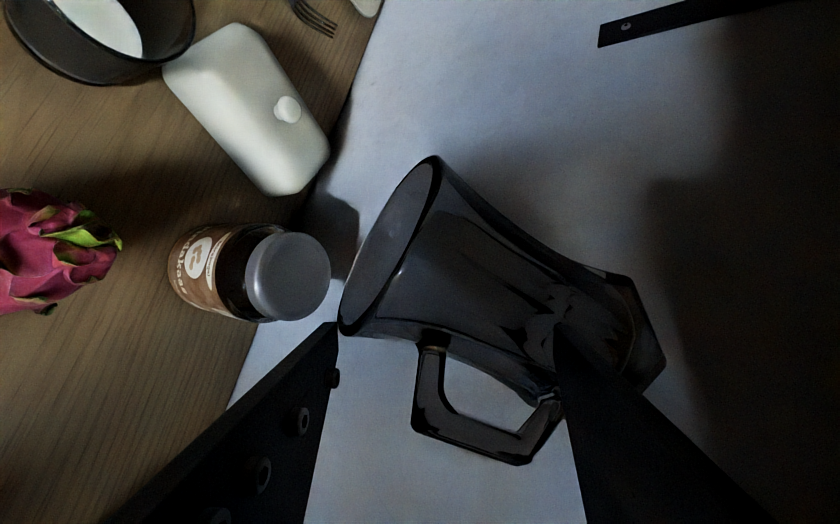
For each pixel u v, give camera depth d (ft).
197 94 0.959
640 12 0.950
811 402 0.530
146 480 0.993
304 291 0.900
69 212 0.630
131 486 0.964
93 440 0.891
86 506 0.887
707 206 0.697
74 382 0.855
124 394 0.939
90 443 0.886
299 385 0.276
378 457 0.848
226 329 1.159
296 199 1.357
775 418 0.542
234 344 1.184
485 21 1.274
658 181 0.762
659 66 0.862
